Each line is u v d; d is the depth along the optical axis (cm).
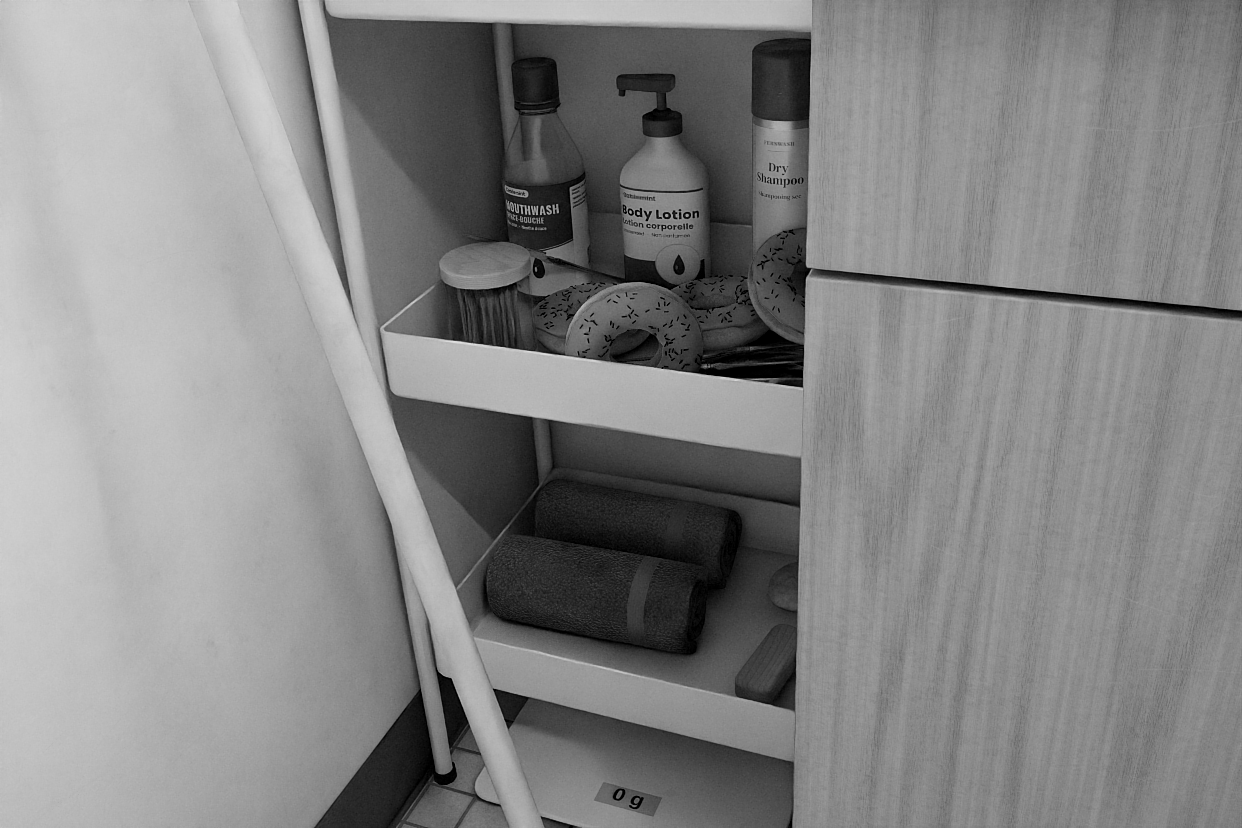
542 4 77.7
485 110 114.7
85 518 74.9
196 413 82.9
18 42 65.5
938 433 56.9
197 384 82.6
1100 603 58.0
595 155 116.3
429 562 75.8
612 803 114.5
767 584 122.9
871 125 51.1
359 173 96.9
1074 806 64.5
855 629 64.4
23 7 65.5
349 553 103.5
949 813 68.2
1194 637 57.0
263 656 94.1
